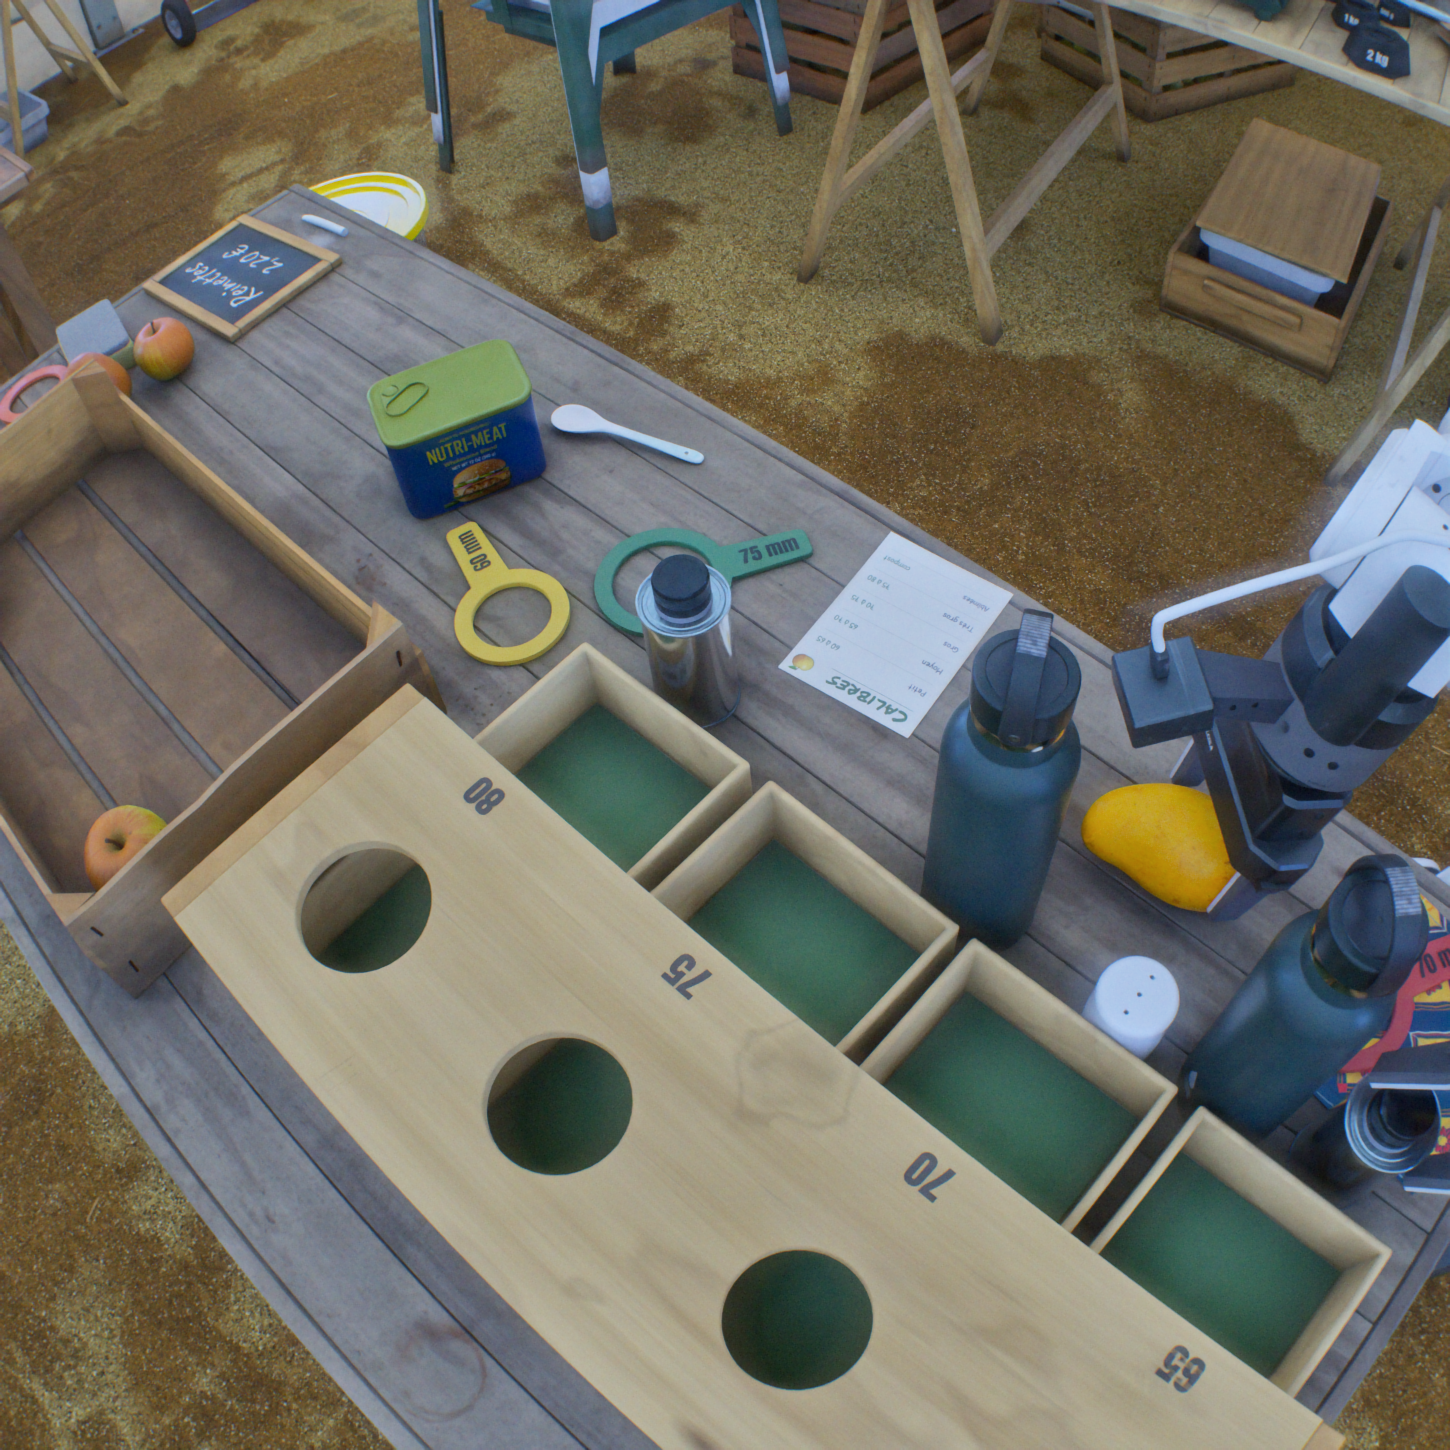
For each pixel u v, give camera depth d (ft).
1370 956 1.574
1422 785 5.351
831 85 8.877
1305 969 1.710
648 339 7.429
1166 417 6.802
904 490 6.576
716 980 2.060
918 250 7.804
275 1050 2.430
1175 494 6.461
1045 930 2.479
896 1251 1.782
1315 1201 1.915
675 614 2.539
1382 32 4.533
